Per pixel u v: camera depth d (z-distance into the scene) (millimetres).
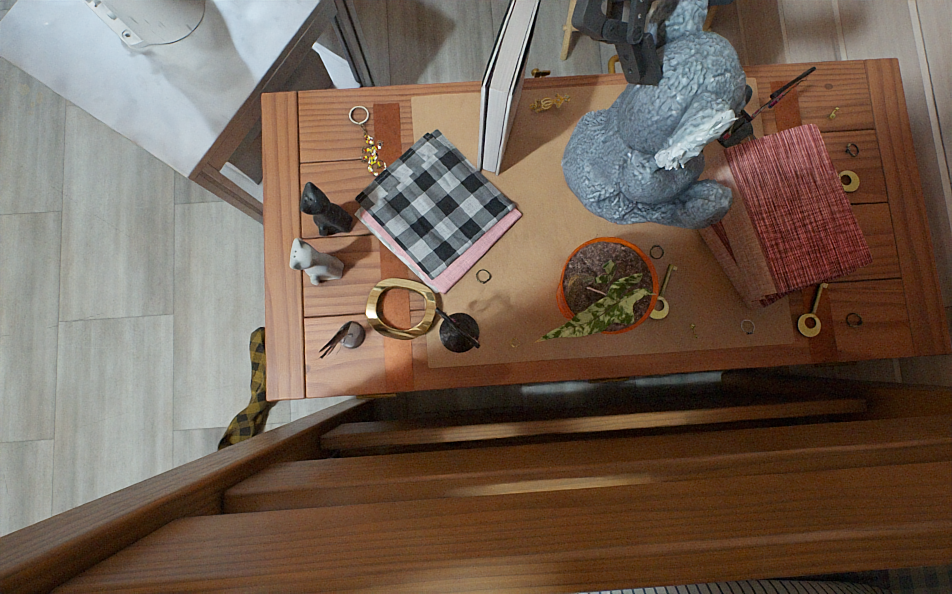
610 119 421
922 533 242
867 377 776
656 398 1079
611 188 434
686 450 438
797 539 242
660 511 288
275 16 714
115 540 284
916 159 625
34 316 1084
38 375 1069
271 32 711
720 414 682
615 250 504
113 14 673
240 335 1084
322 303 594
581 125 452
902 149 626
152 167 1129
